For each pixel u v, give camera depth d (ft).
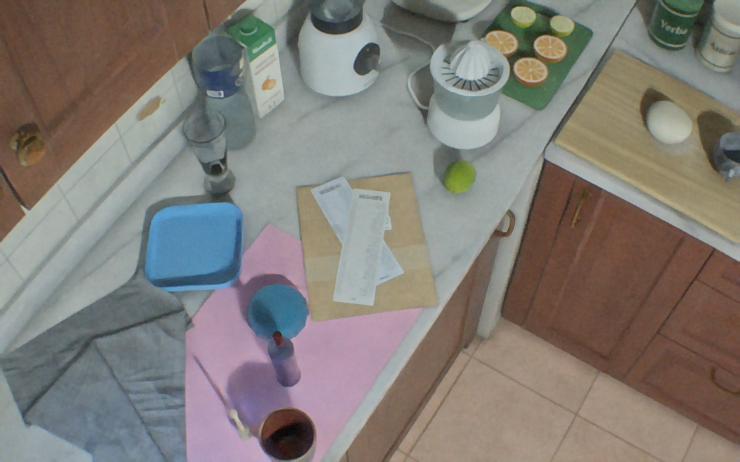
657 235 4.968
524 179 4.672
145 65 2.517
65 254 4.138
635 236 5.105
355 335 4.070
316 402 3.860
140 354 3.979
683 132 4.654
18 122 2.086
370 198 4.546
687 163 4.686
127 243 4.376
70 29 2.105
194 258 4.313
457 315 5.717
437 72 4.410
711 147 4.766
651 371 6.308
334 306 4.147
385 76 5.115
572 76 5.151
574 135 4.788
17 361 3.932
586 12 5.539
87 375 3.893
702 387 5.981
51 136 2.257
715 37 5.016
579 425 6.807
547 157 4.833
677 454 6.623
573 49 5.261
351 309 4.139
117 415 3.772
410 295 4.190
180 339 4.029
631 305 5.757
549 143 4.818
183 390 3.872
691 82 5.166
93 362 3.908
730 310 5.048
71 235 4.132
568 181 5.093
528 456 6.651
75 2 2.066
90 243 4.316
